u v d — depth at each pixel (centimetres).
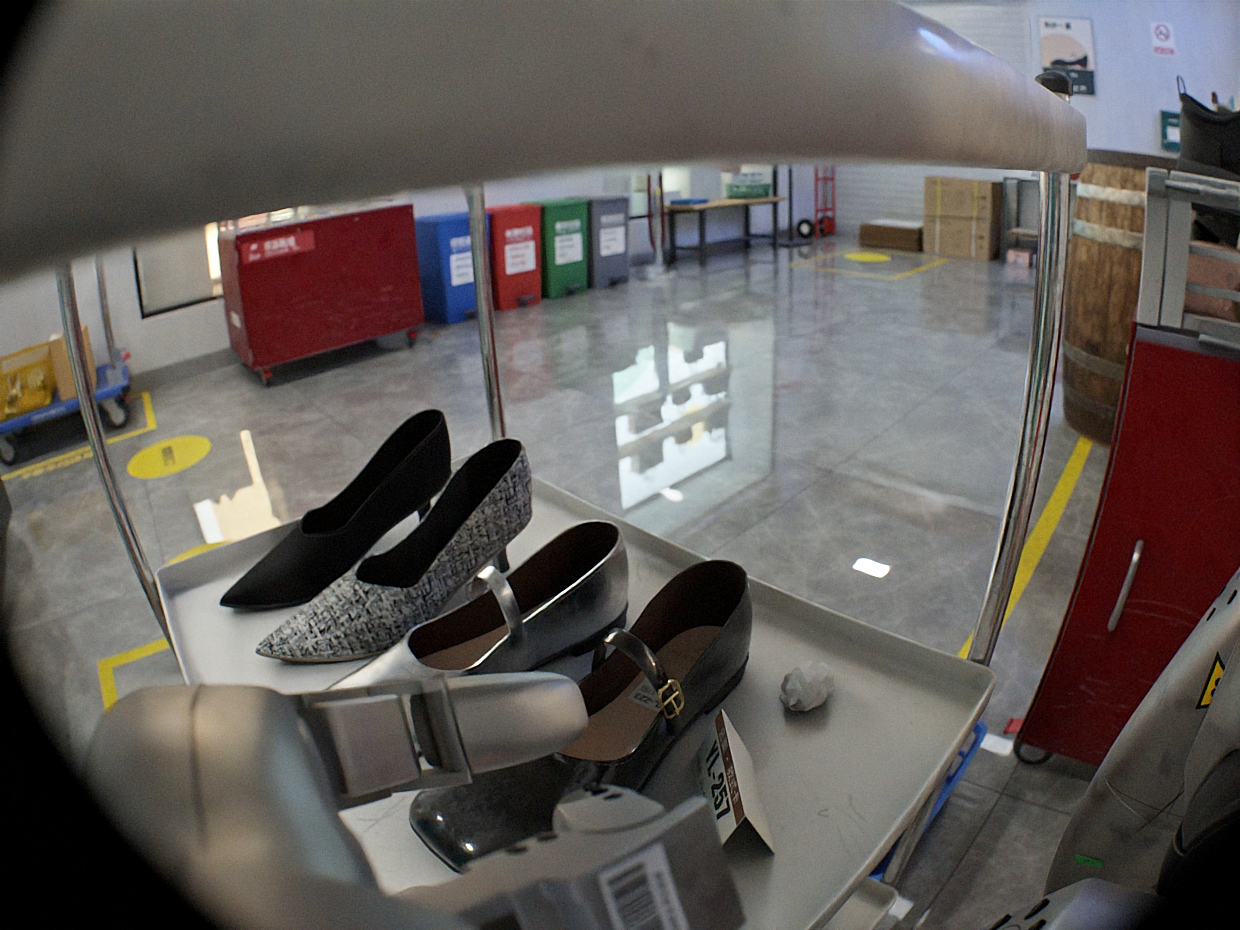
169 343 264.7
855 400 231.0
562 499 61.7
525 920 5.6
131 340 247.1
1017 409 214.7
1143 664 58.2
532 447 201.9
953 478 171.5
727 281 442.6
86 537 129.6
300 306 262.8
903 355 278.7
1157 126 424.6
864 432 204.6
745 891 24.3
